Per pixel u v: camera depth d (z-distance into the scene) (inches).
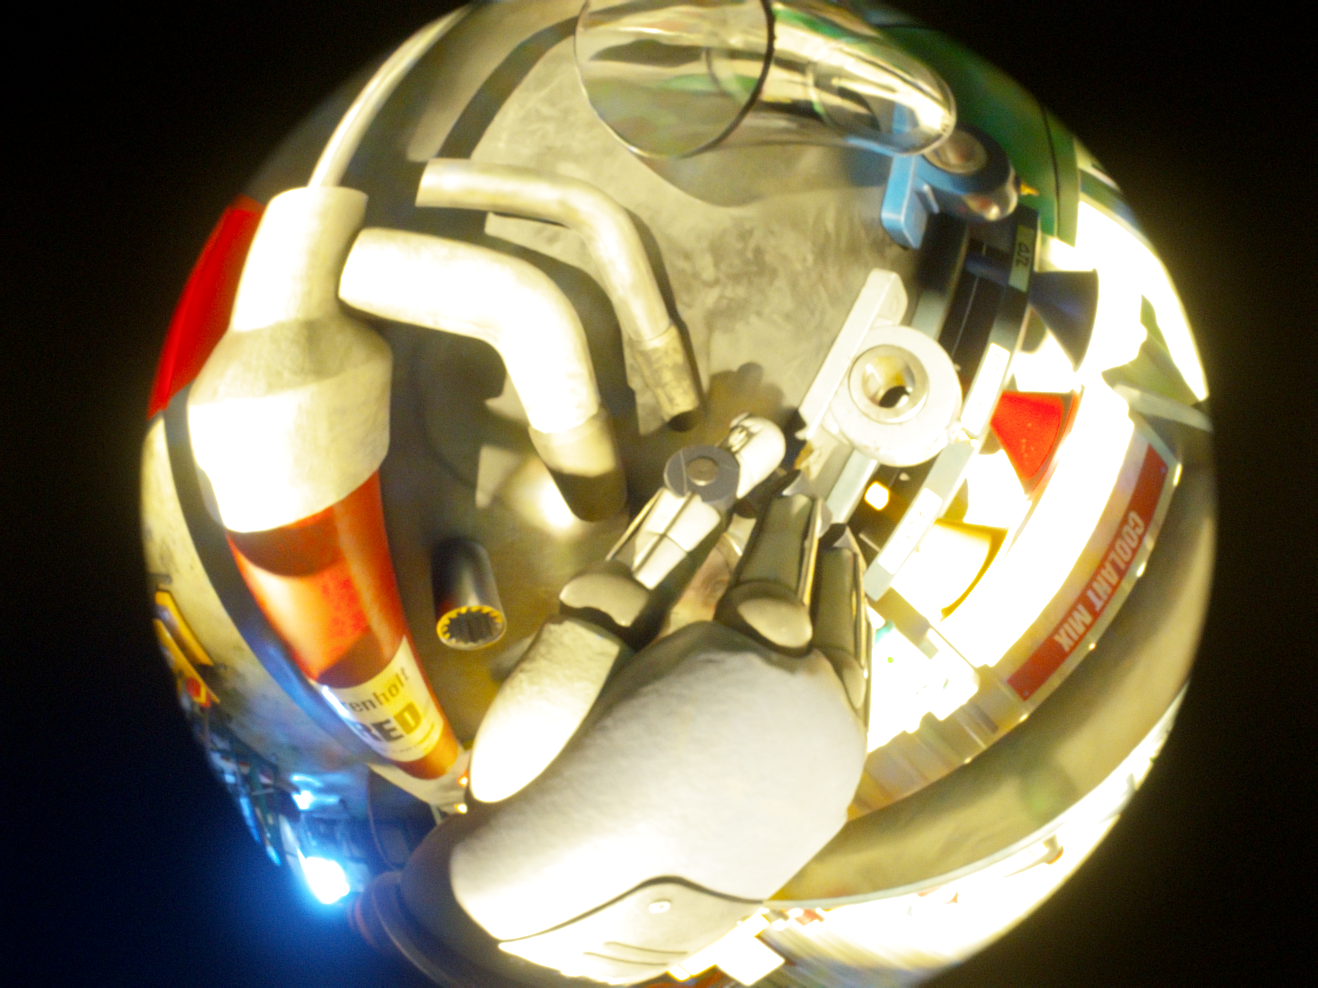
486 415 4.55
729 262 5.19
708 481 2.78
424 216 2.26
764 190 4.42
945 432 6.28
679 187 3.81
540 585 7.29
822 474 12.33
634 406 6.06
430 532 4.94
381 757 7.02
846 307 7.61
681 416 5.92
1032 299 6.41
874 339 7.38
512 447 5.12
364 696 2.80
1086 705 4.37
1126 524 5.40
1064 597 8.78
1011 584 11.71
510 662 8.26
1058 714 6.21
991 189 2.94
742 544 6.05
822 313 7.27
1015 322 6.58
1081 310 3.94
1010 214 4.97
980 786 8.02
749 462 3.05
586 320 4.59
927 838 7.72
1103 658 4.89
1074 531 8.57
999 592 12.28
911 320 10.06
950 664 13.10
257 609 2.55
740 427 3.32
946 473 9.86
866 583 12.61
